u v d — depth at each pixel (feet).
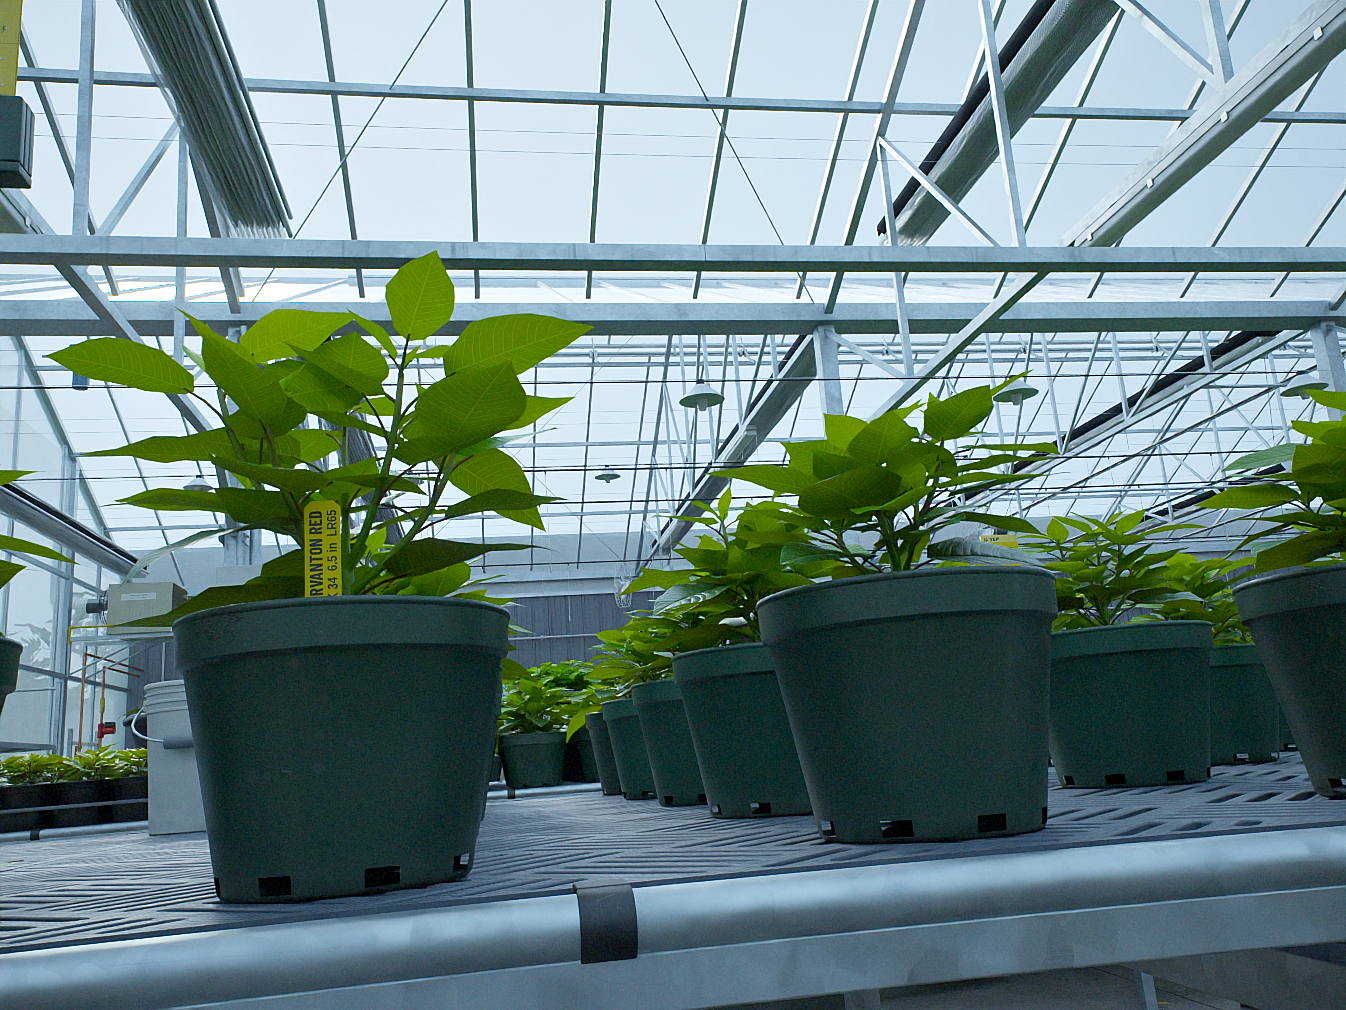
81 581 39.309
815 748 1.850
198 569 45.994
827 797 1.837
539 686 10.322
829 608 1.790
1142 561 3.129
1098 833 1.695
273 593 1.835
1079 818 2.067
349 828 1.574
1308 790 2.366
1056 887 1.472
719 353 39.397
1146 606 4.489
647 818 3.088
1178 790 2.725
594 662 47.764
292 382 1.962
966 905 1.450
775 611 1.894
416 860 1.620
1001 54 14.924
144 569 43.283
